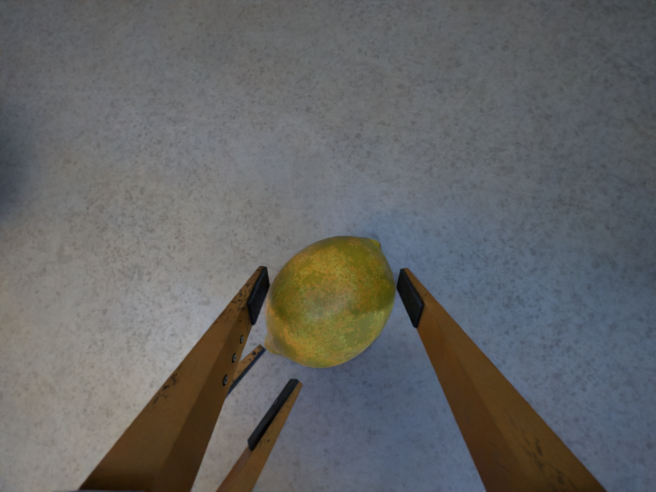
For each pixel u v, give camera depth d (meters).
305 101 0.209
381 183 0.193
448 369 0.083
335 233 0.190
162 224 0.205
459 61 0.202
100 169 0.219
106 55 0.236
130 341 0.193
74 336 0.198
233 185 0.204
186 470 0.060
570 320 0.167
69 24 0.246
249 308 0.106
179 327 0.191
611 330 0.164
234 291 0.191
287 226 0.195
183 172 0.211
